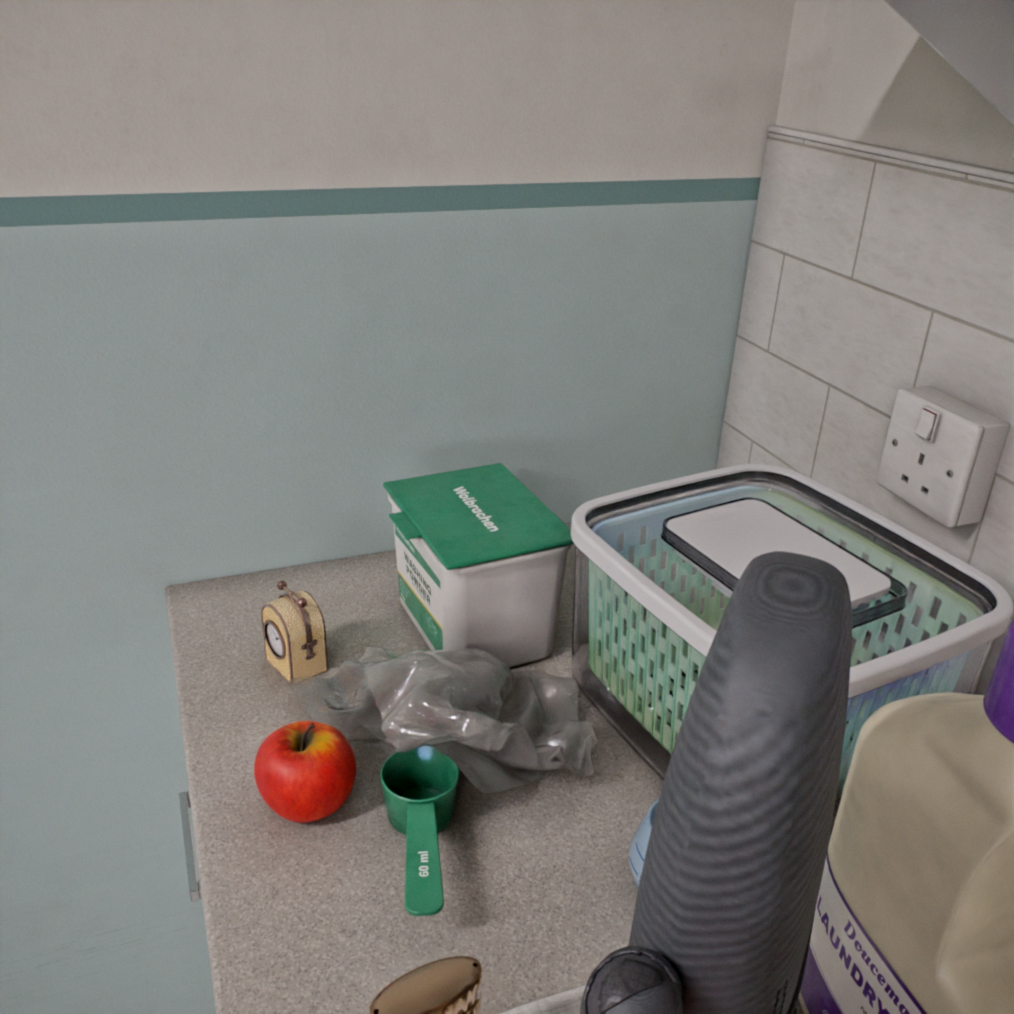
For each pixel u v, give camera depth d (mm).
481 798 682
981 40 618
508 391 953
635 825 664
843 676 297
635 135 880
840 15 826
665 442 1054
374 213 825
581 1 808
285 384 865
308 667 789
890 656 581
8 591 859
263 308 827
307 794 627
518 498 829
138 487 859
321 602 895
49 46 687
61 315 771
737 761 269
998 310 705
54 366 787
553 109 841
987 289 711
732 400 1045
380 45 767
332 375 878
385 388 903
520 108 830
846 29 822
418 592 823
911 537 717
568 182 877
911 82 764
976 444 703
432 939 578
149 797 1017
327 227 816
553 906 602
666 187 915
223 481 886
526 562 762
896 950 445
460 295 888
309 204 802
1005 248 692
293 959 562
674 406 1036
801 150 883
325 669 802
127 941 1097
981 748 401
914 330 784
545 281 913
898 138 784
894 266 795
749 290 988
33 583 864
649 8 832
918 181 758
